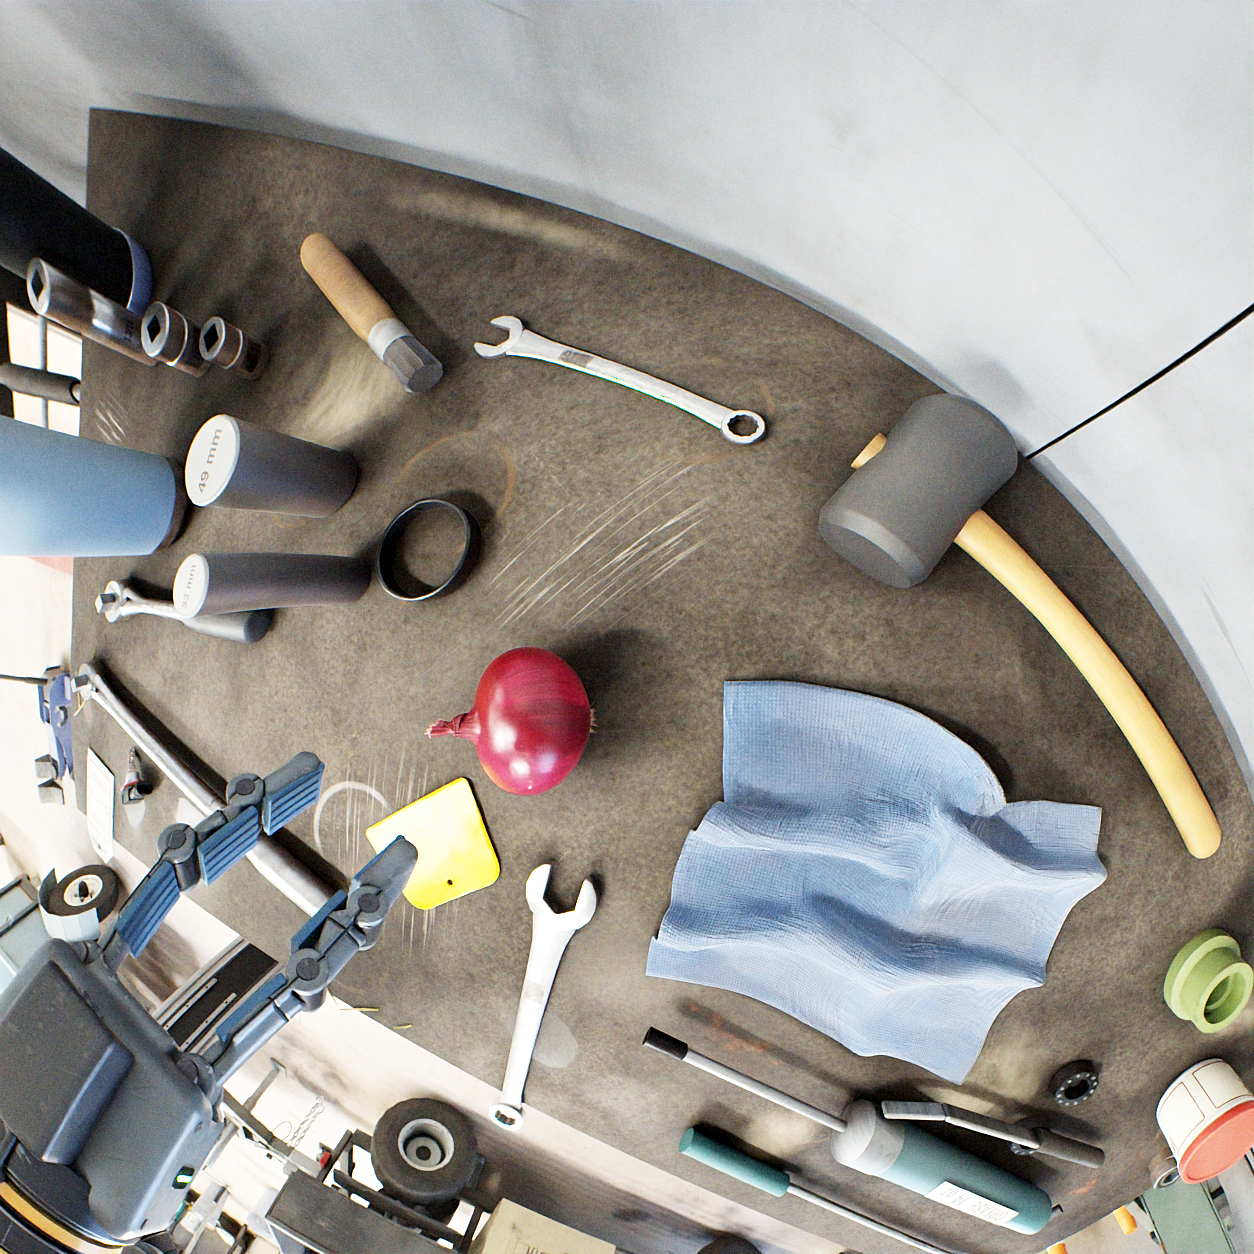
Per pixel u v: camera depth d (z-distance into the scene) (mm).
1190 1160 330
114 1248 65
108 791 246
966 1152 436
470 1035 421
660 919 332
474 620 209
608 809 285
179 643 175
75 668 145
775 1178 482
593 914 334
